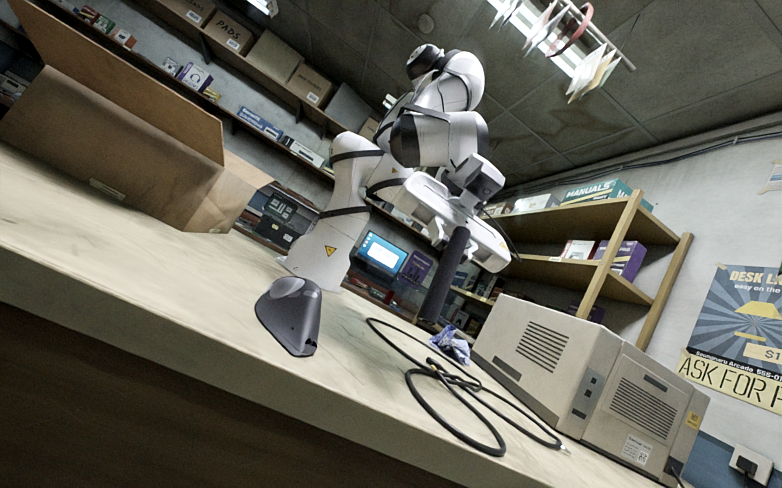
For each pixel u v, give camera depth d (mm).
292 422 260
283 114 2943
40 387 214
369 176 689
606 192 1417
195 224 483
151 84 372
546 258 1479
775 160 1180
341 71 2835
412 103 515
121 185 434
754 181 1208
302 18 2410
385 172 687
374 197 718
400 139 483
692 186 1424
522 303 823
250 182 679
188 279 293
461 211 432
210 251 439
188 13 2426
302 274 629
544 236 2053
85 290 196
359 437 246
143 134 440
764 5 1019
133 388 229
